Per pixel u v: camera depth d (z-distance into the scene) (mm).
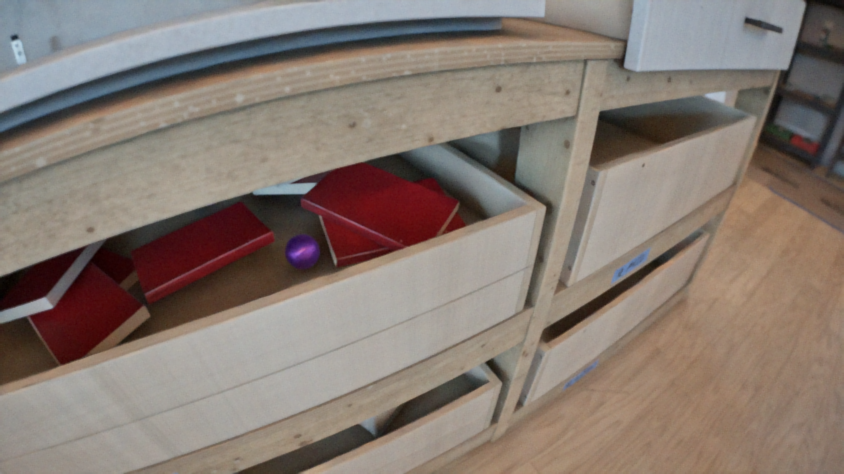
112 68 188
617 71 382
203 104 210
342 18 243
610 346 915
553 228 474
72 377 258
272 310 330
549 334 941
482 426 745
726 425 771
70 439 285
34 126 192
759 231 1454
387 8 253
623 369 963
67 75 175
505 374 689
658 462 734
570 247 554
